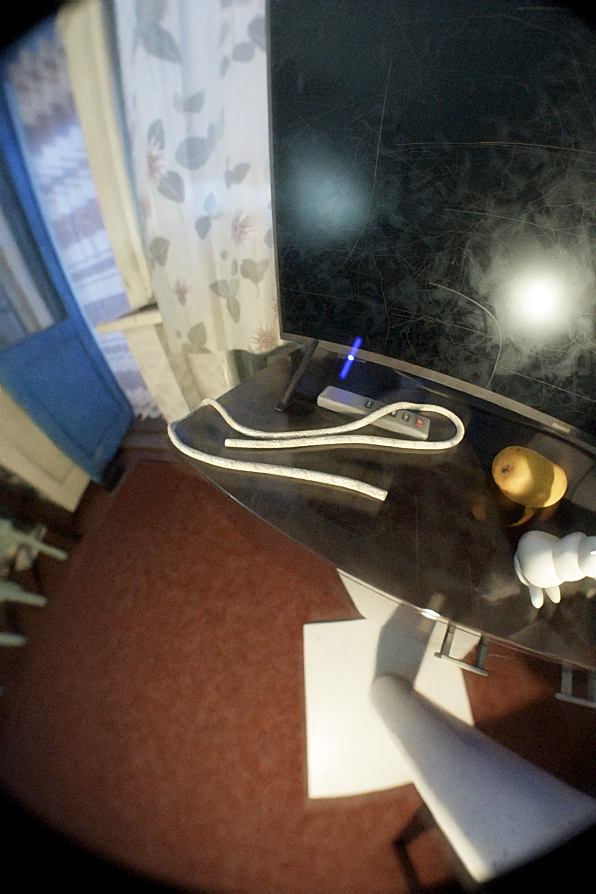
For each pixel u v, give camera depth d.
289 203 0.211
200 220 0.351
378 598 0.175
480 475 0.227
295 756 0.257
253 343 0.538
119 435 1.097
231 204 0.312
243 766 0.224
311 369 0.419
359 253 0.219
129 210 0.421
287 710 0.359
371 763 0.233
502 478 0.188
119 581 0.588
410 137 0.110
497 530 0.173
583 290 0.111
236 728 0.305
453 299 0.197
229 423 0.287
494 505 0.195
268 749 0.268
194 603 0.587
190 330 0.528
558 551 0.105
